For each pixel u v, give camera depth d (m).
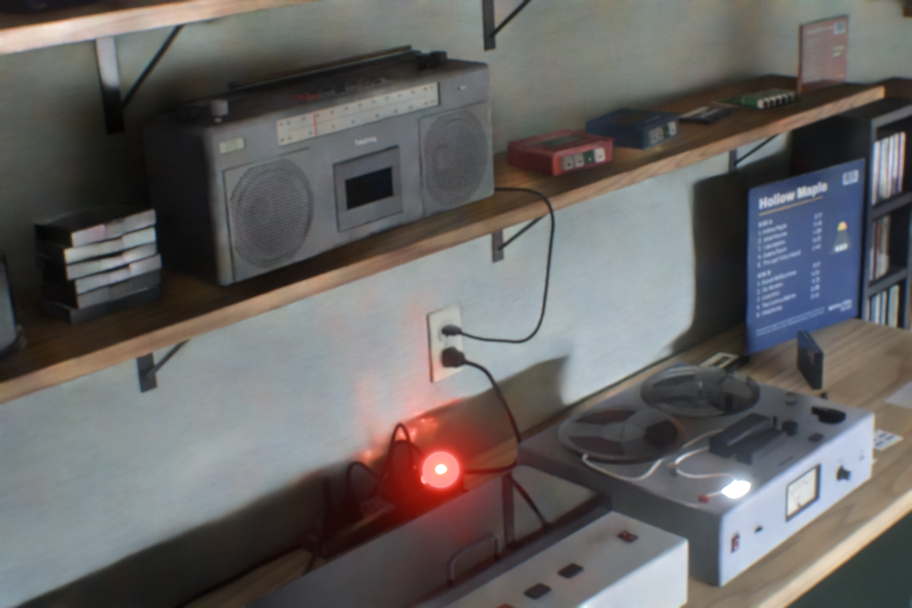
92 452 1.730
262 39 1.792
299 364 1.949
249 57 1.783
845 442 1.979
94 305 1.511
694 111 2.325
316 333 1.961
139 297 1.547
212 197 1.549
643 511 1.855
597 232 2.378
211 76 1.747
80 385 1.699
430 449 2.182
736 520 1.792
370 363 2.049
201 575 1.897
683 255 2.578
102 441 1.738
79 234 1.475
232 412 1.880
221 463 1.883
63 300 1.509
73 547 1.738
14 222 1.591
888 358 2.530
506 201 1.884
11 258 1.598
